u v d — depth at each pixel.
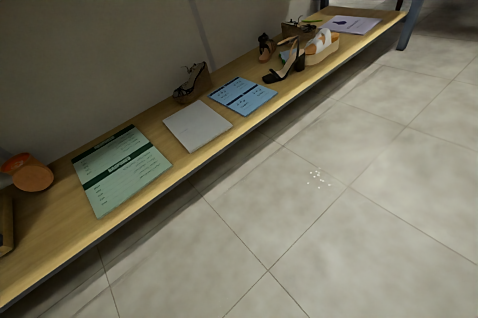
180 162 0.823
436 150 0.883
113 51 0.973
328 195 0.842
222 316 0.652
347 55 1.100
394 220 0.738
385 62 1.347
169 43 1.103
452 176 0.801
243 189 0.933
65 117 0.984
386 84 1.209
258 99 0.981
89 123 1.055
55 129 0.984
